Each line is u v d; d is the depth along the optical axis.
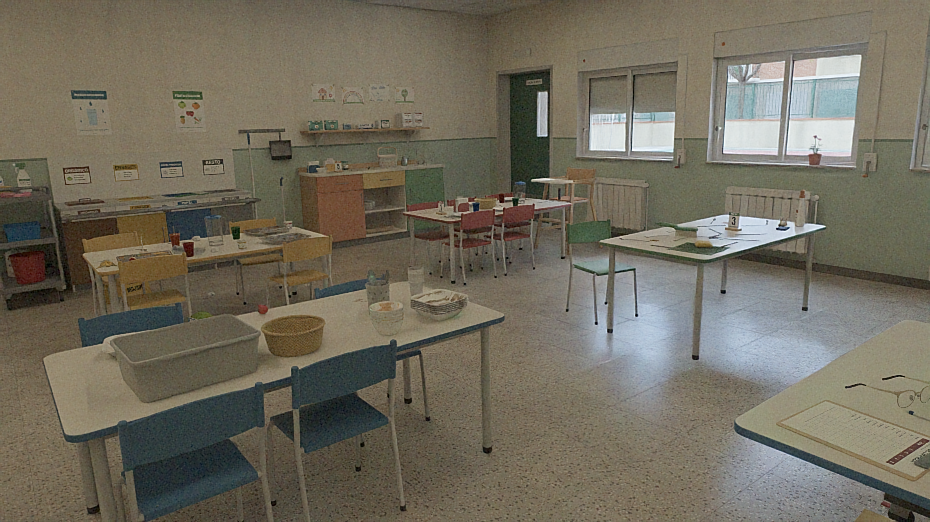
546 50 7.928
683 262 3.685
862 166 5.280
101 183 6.074
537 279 5.685
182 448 1.769
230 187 6.845
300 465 2.087
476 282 5.637
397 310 2.358
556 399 3.242
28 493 2.521
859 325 4.241
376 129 7.606
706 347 3.912
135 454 1.686
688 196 6.636
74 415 1.784
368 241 7.597
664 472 2.551
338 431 2.187
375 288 2.593
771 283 5.347
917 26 4.830
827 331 4.141
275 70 6.994
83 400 1.882
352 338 2.365
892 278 5.218
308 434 2.173
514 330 4.322
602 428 2.926
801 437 1.423
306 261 6.692
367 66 7.687
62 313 5.009
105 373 2.087
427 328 2.457
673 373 3.530
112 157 6.098
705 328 4.262
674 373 3.530
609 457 2.675
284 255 4.309
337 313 2.683
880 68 5.053
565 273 5.879
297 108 7.219
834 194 5.488
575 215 7.963
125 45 6.057
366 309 2.730
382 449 2.789
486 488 2.473
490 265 6.284
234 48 6.686
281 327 2.334
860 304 4.701
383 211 8.115
